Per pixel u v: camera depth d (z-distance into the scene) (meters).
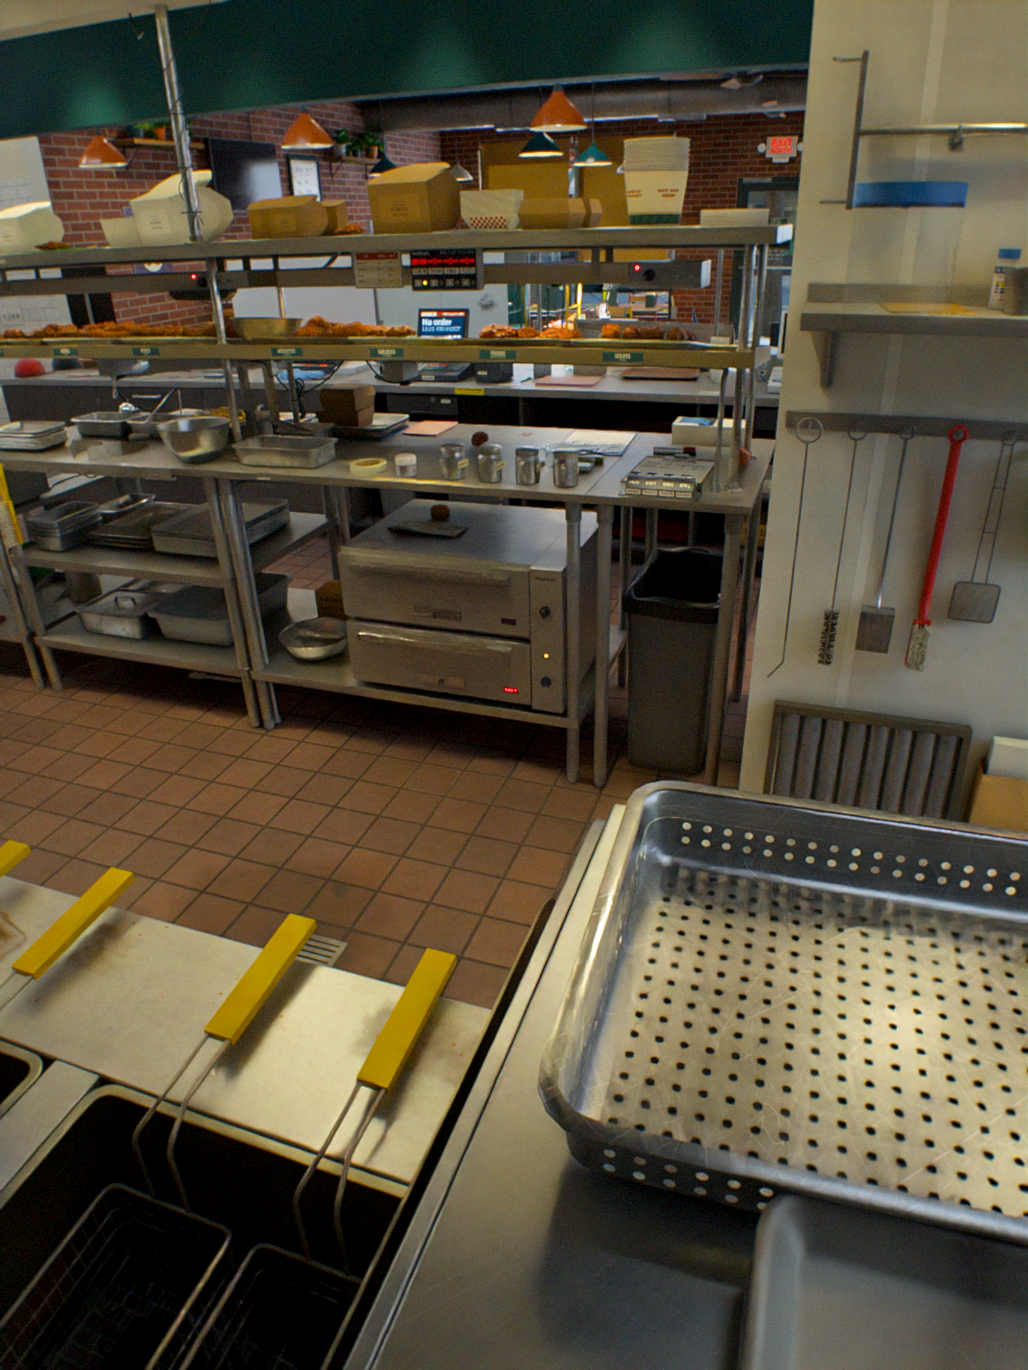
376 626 2.884
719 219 2.328
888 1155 0.480
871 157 1.768
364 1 2.846
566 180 10.493
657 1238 0.448
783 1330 0.366
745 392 4.173
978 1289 0.379
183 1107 0.863
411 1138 0.852
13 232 3.046
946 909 0.651
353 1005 1.003
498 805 2.824
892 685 2.266
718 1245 0.444
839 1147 0.489
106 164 5.121
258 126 7.522
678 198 2.368
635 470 2.613
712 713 2.630
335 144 8.507
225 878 2.539
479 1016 0.985
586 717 3.300
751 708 2.432
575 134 10.284
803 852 0.682
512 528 2.934
